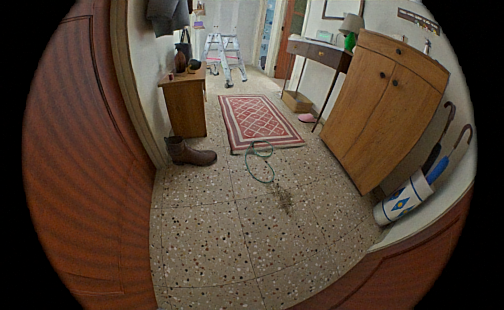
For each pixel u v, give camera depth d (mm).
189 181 704
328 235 548
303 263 451
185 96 714
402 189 429
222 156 865
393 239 314
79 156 159
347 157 796
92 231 144
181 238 484
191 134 926
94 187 206
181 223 534
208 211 602
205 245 484
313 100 1421
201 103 780
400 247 214
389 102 432
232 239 522
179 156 714
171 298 265
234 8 2028
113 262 167
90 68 154
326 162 934
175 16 339
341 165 922
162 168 733
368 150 623
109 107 291
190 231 516
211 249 475
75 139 145
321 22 902
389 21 261
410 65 226
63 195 81
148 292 223
